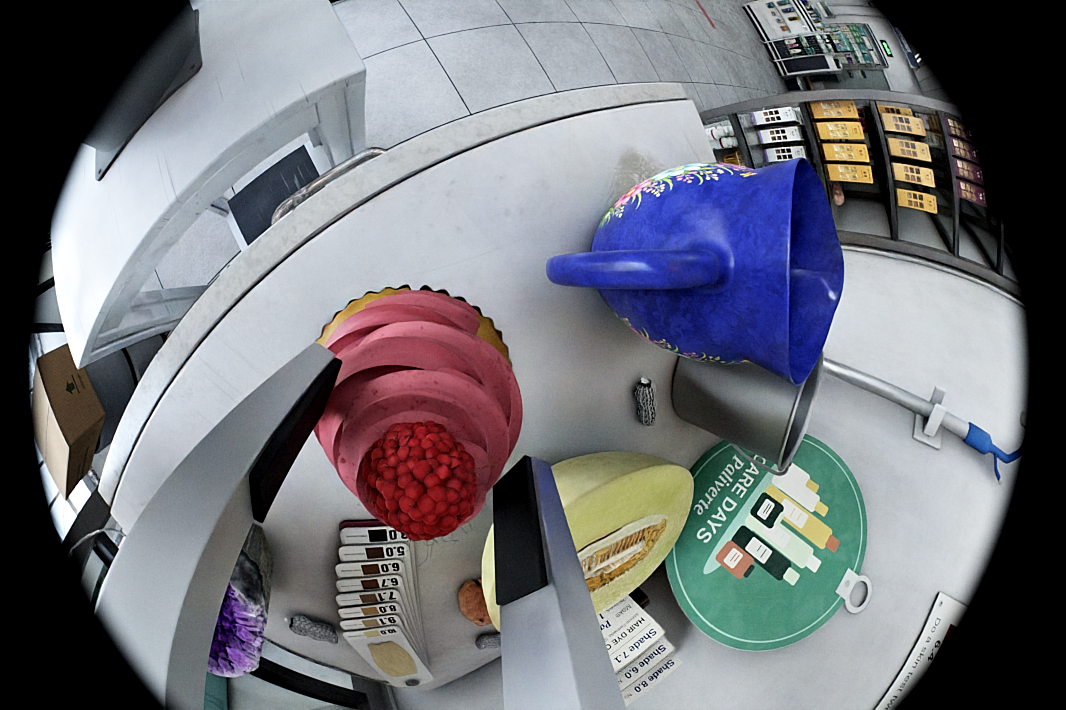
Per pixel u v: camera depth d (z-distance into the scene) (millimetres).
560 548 51
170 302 187
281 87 94
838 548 165
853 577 132
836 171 431
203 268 544
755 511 242
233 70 63
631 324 148
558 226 160
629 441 236
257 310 100
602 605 171
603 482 128
